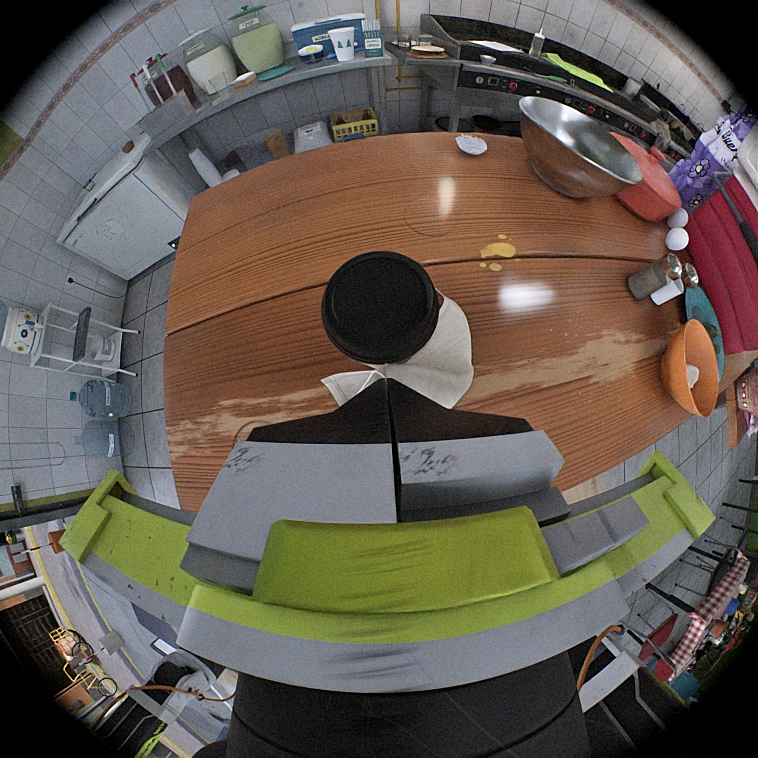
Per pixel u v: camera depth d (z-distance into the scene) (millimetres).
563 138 214
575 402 204
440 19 408
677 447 942
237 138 1139
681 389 148
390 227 244
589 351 210
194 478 222
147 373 1303
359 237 245
